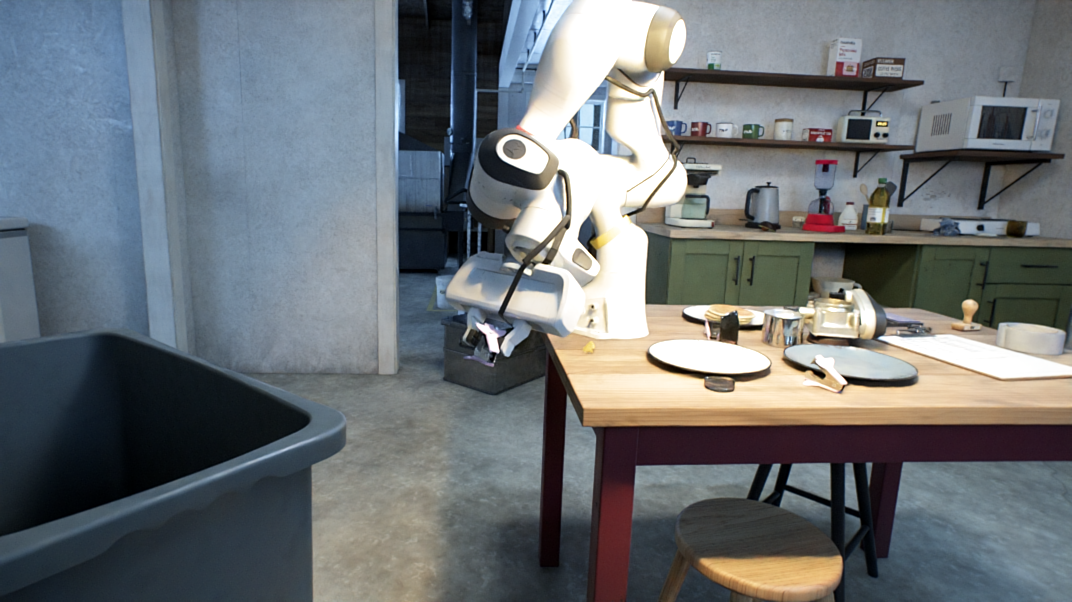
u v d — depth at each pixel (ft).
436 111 29.354
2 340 6.164
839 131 10.519
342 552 5.626
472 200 2.884
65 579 1.141
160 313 9.736
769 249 9.167
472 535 5.981
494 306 2.475
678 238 9.017
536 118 3.045
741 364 3.558
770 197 9.862
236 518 1.413
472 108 23.032
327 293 10.616
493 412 9.279
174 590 1.310
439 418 8.967
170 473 2.311
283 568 1.565
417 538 5.896
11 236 9.373
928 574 5.582
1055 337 4.027
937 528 6.369
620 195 4.032
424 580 5.269
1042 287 9.672
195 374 2.097
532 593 5.147
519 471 7.374
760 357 3.604
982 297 9.616
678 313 5.061
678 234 8.935
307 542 1.642
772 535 3.589
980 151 9.739
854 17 10.491
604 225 4.090
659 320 4.764
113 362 2.450
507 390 10.288
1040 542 6.183
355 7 9.786
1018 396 3.166
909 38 10.640
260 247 10.370
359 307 10.710
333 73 9.946
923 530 6.321
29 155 9.786
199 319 10.510
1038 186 10.585
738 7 10.295
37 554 1.036
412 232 22.740
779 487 5.954
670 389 3.110
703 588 5.281
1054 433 3.252
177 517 1.289
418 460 7.576
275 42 9.782
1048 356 4.017
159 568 1.275
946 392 3.193
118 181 9.974
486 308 2.498
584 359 3.610
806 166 10.916
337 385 10.258
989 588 5.416
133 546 1.225
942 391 3.208
